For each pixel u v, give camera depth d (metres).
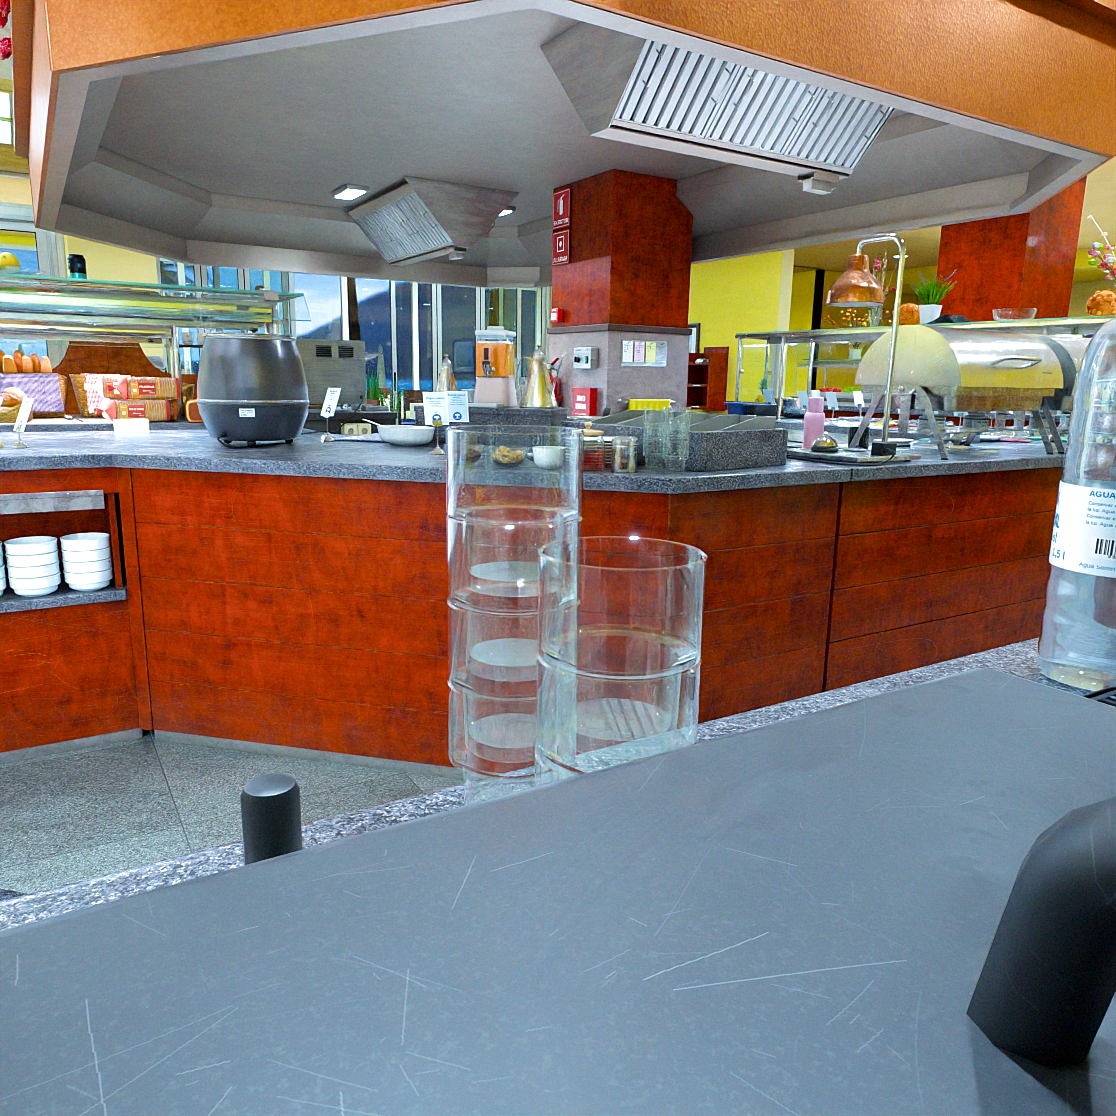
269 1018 0.091
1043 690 0.195
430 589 2.355
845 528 2.529
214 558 2.494
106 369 6.199
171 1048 0.087
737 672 2.400
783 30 2.034
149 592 2.570
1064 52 2.612
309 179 5.486
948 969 0.101
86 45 2.171
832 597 2.563
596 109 2.949
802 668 2.544
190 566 2.518
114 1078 0.083
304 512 2.397
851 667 2.666
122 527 2.539
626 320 5.304
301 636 2.479
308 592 2.445
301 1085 0.083
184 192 5.614
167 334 4.663
